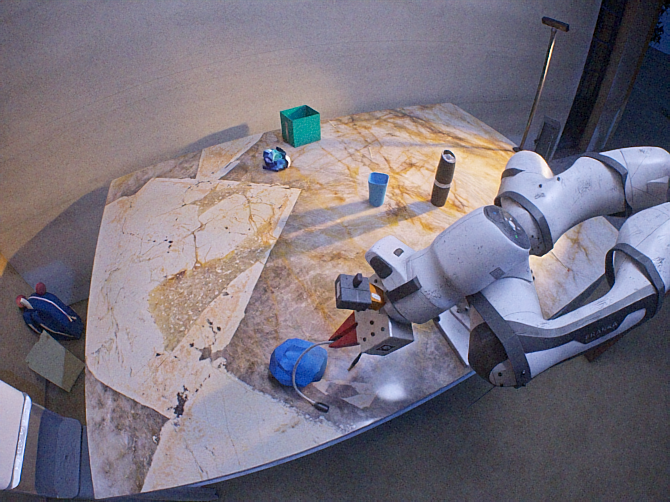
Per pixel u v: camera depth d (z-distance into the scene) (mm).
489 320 320
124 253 916
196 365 673
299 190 1103
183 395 621
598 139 2892
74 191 1212
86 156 1139
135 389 619
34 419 540
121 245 941
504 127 2124
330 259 888
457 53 1533
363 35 1299
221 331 737
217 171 1209
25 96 805
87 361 653
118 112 1091
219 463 524
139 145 1244
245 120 1401
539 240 434
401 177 1152
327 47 1288
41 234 1242
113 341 701
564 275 826
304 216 1010
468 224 334
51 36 719
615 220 2120
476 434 1170
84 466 590
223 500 995
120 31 862
